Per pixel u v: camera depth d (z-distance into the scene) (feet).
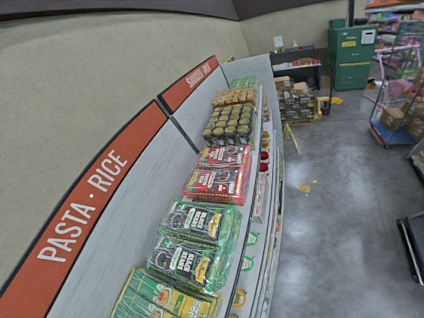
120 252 1.247
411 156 4.466
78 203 0.994
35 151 0.862
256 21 9.223
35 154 0.861
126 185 1.466
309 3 6.959
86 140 1.281
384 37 9.606
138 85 1.867
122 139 1.449
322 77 11.139
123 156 1.454
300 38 9.449
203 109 3.087
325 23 7.816
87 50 1.167
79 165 1.207
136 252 1.419
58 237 0.793
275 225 4.266
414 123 4.581
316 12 7.375
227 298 1.107
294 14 7.991
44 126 0.923
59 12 0.797
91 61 1.234
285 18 8.443
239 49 8.107
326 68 10.848
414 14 5.836
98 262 1.019
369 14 10.198
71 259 0.825
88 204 1.070
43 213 0.861
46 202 0.899
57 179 1.010
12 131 0.711
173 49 2.518
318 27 8.247
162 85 2.304
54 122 0.997
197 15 3.406
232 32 7.080
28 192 0.789
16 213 0.689
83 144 1.252
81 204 1.015
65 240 0.832
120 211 1.356
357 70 8.373
